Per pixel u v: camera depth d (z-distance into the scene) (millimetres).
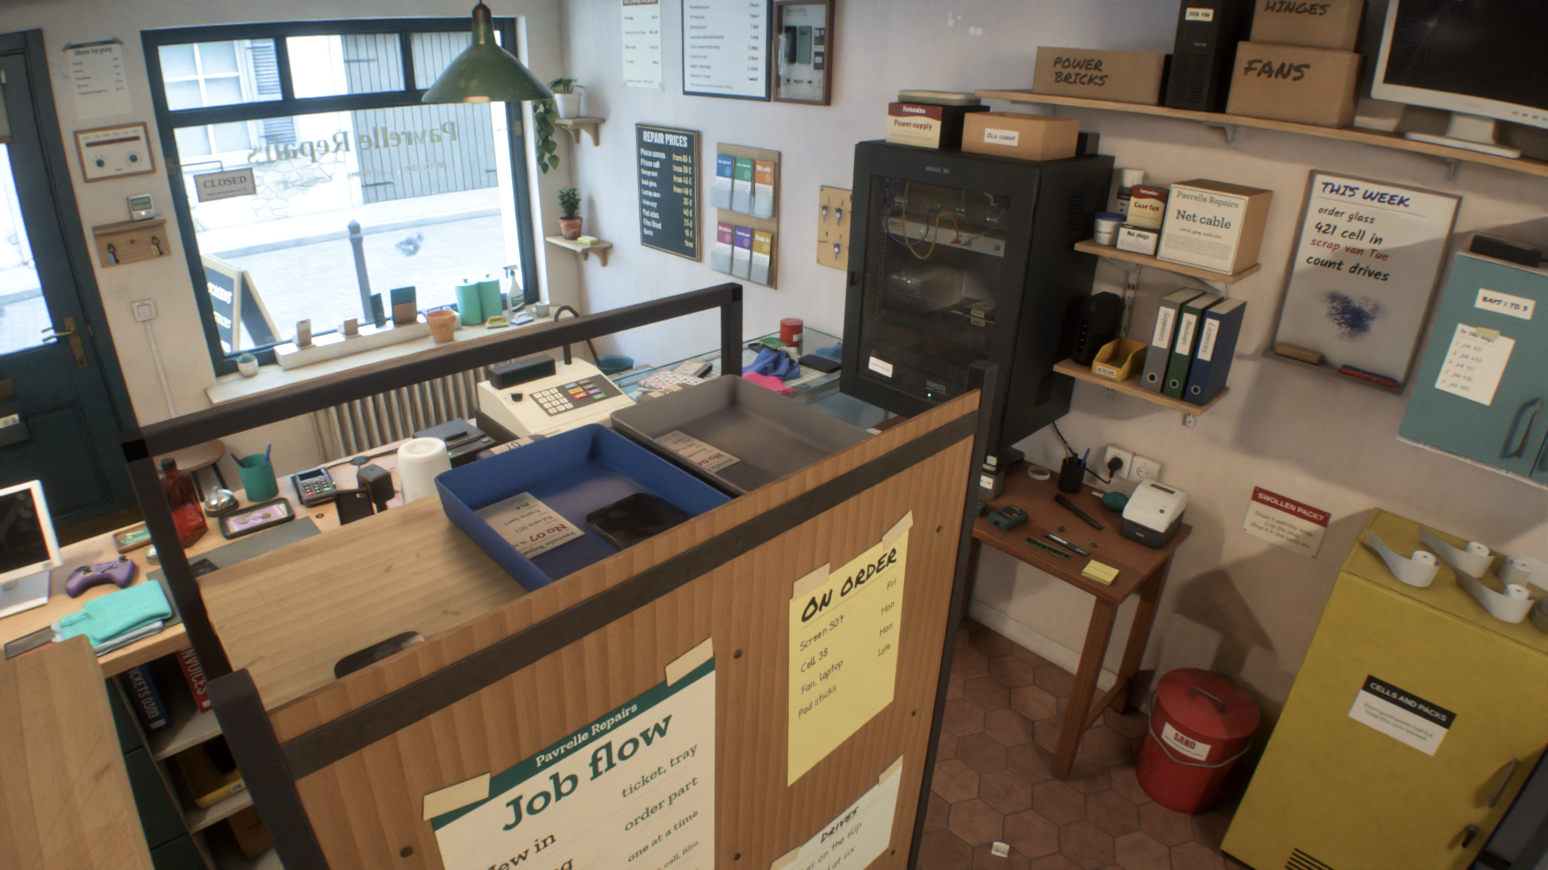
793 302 3351
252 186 3261
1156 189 1998
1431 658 1595
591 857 546
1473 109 1437
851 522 637
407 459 1831
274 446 3694
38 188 2720
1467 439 1459
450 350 723
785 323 3059
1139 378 2211
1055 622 2847
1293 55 1602
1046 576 2820
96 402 3101
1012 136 2072
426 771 424
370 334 3819
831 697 707
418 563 664
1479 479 1777
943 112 2196
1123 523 2290
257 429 3614
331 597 619
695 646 550
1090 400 2508
